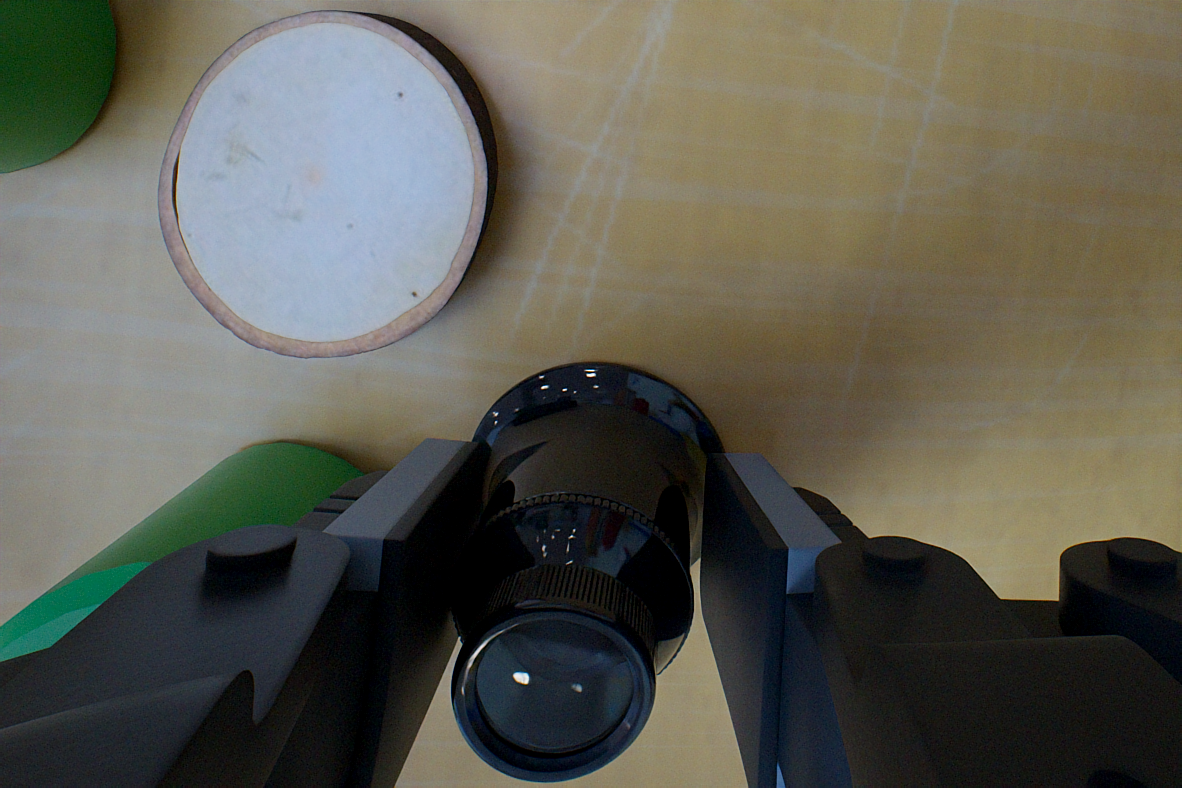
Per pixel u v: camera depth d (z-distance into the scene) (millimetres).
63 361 82
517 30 89
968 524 95
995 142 96
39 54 71
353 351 80
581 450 75
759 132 92
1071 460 97
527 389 87
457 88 82
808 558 51
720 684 90
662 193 91
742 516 62
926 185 95
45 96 73
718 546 72
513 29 89
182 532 63
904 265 94
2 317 81
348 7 87
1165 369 98
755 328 92
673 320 91
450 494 61
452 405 87
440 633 58
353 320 80
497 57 89
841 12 94
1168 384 98
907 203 94
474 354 88
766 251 92
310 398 85
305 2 86
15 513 81
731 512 67
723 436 91
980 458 95
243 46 79
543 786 87
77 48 76
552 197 89
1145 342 98
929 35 95
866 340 93
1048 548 96
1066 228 97
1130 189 98
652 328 90
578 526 61
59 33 74
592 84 90
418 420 87
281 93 79
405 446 87
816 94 93
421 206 81
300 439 85
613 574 59
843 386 93
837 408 93
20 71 70
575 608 52
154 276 83
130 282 83
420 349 87
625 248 90
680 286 91
